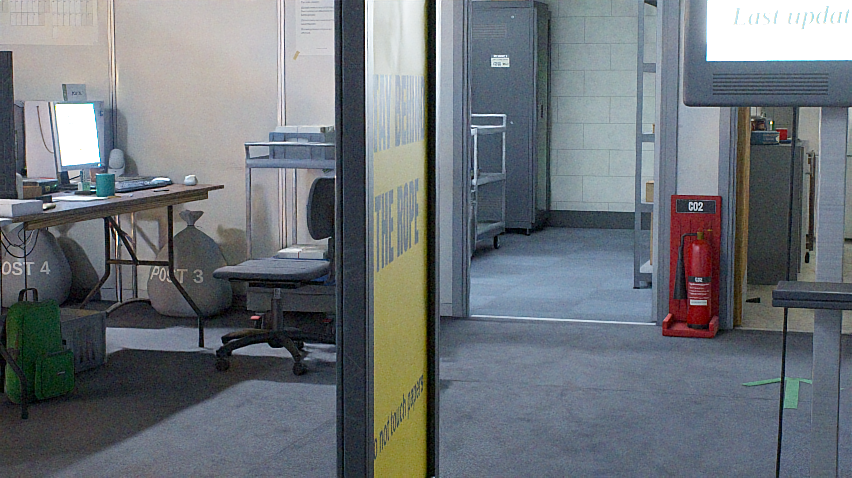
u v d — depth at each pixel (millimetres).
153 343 7082
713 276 7463
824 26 2615
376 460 643
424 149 775
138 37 8262
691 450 5038
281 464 4843
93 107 6903
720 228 7436
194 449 5041
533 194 12037
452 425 5395
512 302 8415
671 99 7465
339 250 584
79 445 5098
